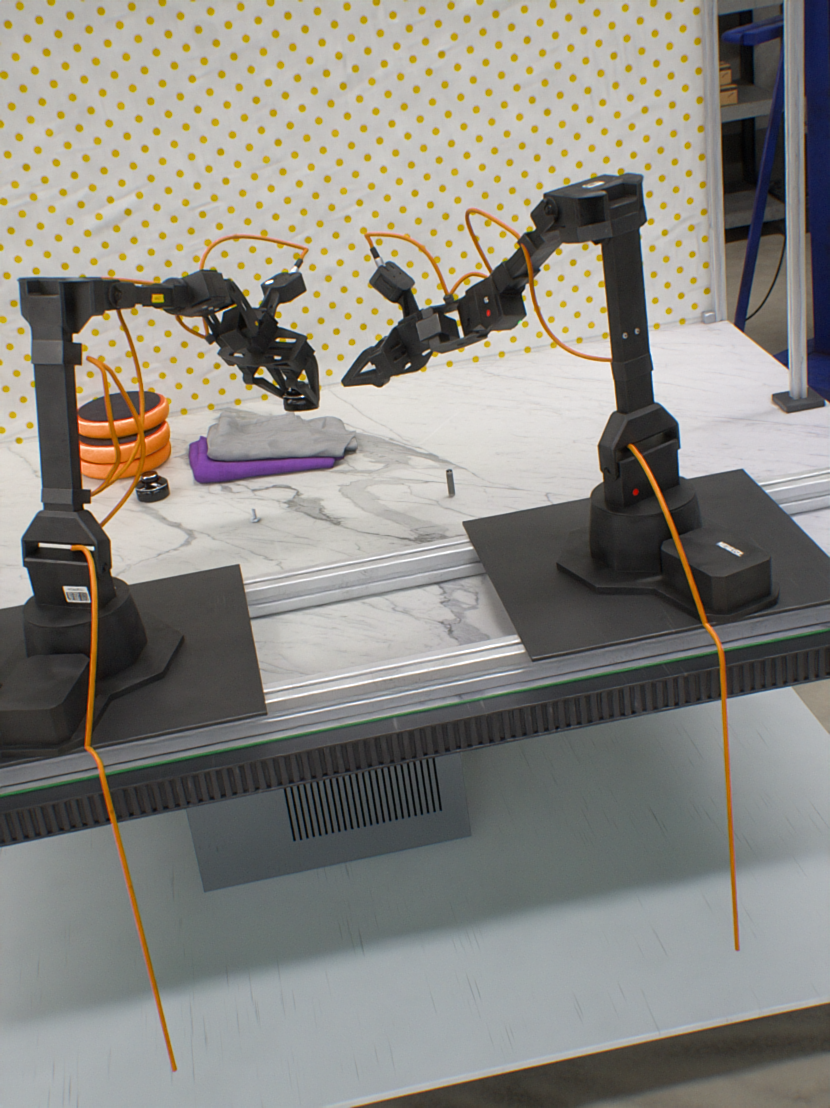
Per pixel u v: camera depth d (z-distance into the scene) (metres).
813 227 4.244
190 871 2.554
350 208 2.636
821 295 4.305
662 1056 2.392
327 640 1.960
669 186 2.710
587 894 2.378
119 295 1.805
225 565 2.186
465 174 2.644
